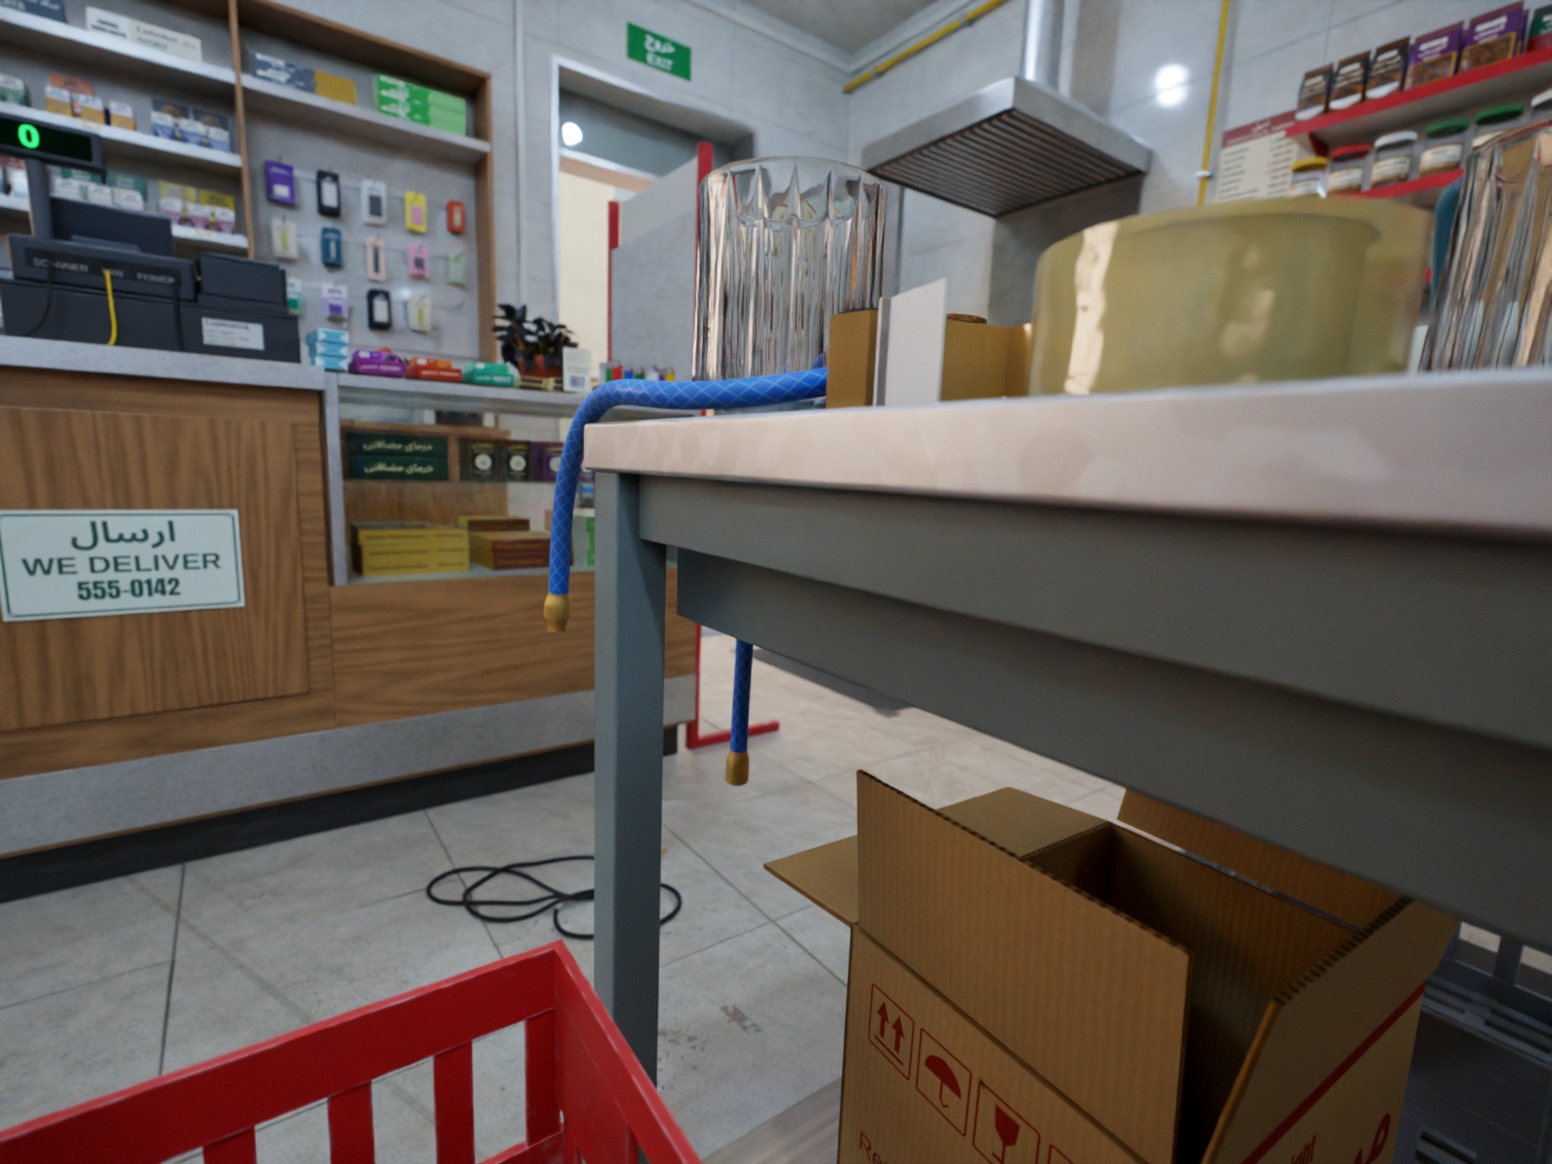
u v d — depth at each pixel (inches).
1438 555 6.03
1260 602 7.09
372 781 58.63
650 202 79.72
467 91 120.10
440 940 45.97
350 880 52.01
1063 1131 14.39
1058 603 8.83
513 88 126.05
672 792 67.61
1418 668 6.17
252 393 50.65
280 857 54.60
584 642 67.43
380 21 113.96
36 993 40.55
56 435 45.26
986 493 8.83
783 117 156.94
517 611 63.43
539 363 75.11
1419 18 88.19
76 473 46.02
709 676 104.67
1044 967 14.27
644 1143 12.09
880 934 18.57
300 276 112.45
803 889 21.48
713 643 123.84
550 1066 15.93
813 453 11.40
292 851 55.46
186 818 52.10
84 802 48.67
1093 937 13.25
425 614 59.18
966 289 143.29
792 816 63.86
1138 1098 12.96
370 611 56.85
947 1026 16.82
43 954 43.59
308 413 52.66
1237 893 22.55
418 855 55.52
